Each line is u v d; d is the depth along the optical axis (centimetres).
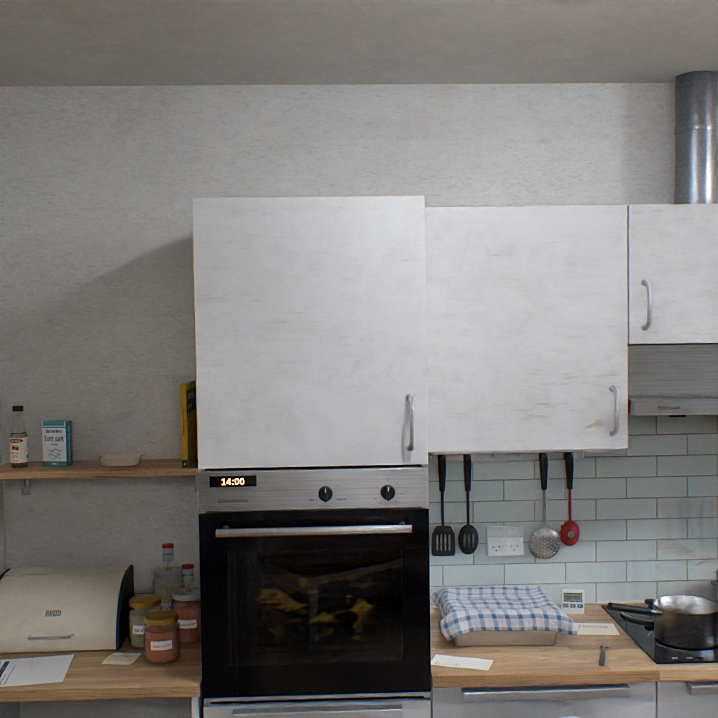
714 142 291.4
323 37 250.4
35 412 300.7
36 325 299.6
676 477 307.9
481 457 304.8
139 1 220.7
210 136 299.1
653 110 303.7
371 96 300.3
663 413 267.4
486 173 302.7
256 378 244.7
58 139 297.4
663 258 270.4
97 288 299.8
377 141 301.0
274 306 244.1
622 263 270.0
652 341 271.2
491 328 269.4
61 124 297.3
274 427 245.4
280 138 299.9
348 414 245.9
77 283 299.5
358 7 227.1
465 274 268.5
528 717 251.0
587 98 302.8
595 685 250.4
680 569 309.3
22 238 298.3
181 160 299.0
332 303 244.6
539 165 303.2
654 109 303.7
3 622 270.0
